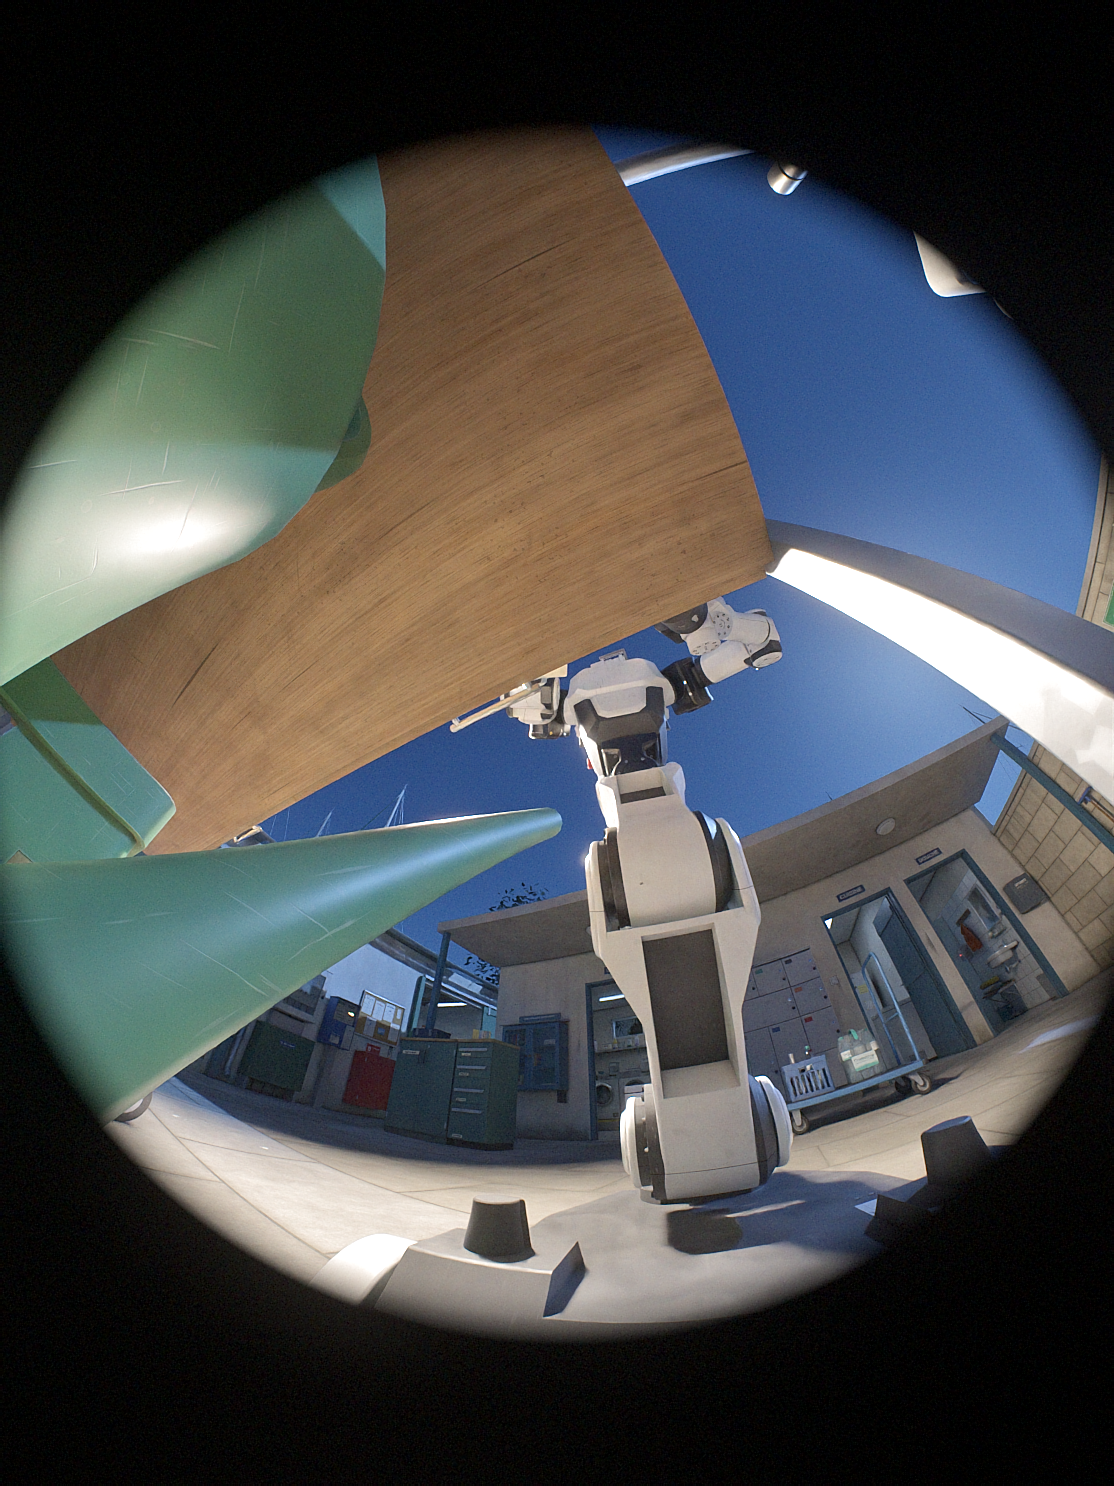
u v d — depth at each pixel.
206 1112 0.893
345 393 0.068
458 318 0.177
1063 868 2.003
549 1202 0.760
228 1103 1.290
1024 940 2.192
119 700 0.348
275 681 0.345
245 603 0.293
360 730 0.385
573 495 0.259
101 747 0.130
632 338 0.188
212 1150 0.529
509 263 0.154
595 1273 0.128
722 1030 0.340
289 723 0.378
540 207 0.128
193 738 0.390
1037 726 0.088
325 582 0.289
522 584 0.300
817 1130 1.295
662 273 0.157
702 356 0.193
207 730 0.382
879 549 0.182
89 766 0.121
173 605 0.283
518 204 0.126
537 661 0.342
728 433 0.226
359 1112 3.259
